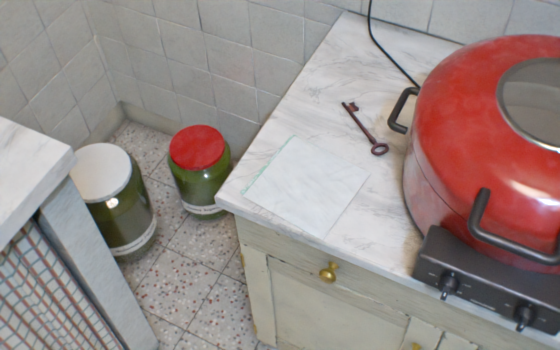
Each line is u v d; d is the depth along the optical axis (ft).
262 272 4.163
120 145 7.026
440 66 3.145
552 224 2.557
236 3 4.932
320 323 4.421
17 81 5.452
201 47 5.571
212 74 5.800
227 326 5.667
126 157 5.509
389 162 3.613
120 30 5.971
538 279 2.771
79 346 4.406
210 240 6.226
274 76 5.394
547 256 2.448
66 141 6.377
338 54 4.181
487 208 2.647
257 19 4.957
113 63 6.473
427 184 2.936
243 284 5.917
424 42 4.221
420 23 4.226
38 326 3.923
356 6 4.380
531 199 2.575
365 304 3.783
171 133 7.036
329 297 4.012
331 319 4.271
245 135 6.316
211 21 5.239
